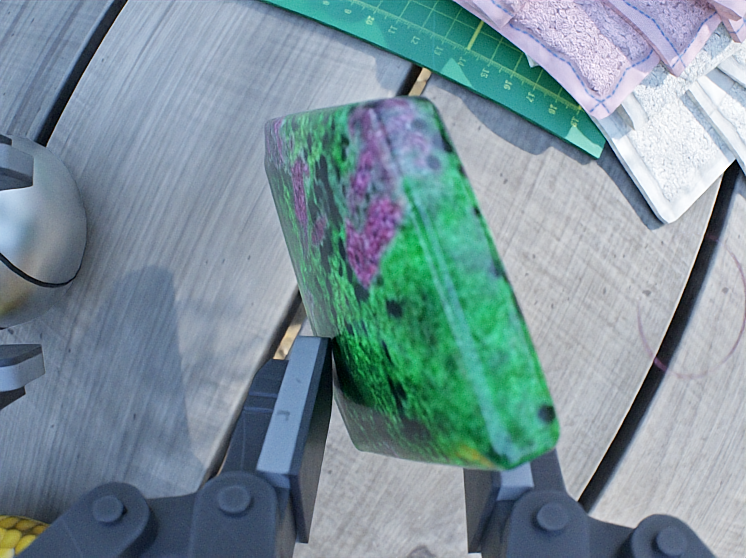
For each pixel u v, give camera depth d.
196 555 0.058
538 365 0.061
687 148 0.181
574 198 0.188
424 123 0.067
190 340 0.191
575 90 0.168
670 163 0.181
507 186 0.188
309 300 0.118
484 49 0.185
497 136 0.188
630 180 0.187
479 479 0.081
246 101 0.191
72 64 0.194
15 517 0.171
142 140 0.192
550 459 0.080
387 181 0.066
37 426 0.194
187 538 0.065
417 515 0.189
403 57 0.187
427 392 0.066
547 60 0.167
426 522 0.189
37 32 0.194
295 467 0.074
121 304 0.192
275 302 0.191
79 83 0.194
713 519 0.185
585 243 0.187
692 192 0.181
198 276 0.191
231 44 0.191
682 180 0.181
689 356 0.186
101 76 0.193
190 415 0.191
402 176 0.064
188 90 0.192
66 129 0.193
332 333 0.103
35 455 0.194
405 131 0.066
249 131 0.191
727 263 0.185
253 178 0.191
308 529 0.084
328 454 0.190
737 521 0.185
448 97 0.189
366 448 0.111
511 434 0.057
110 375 0.192
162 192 0.192
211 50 0.192
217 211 0.191
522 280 0.188
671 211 0.181
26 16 0.194
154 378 0.192
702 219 0.186
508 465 0.056
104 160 0.193
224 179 0.191
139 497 0.065
